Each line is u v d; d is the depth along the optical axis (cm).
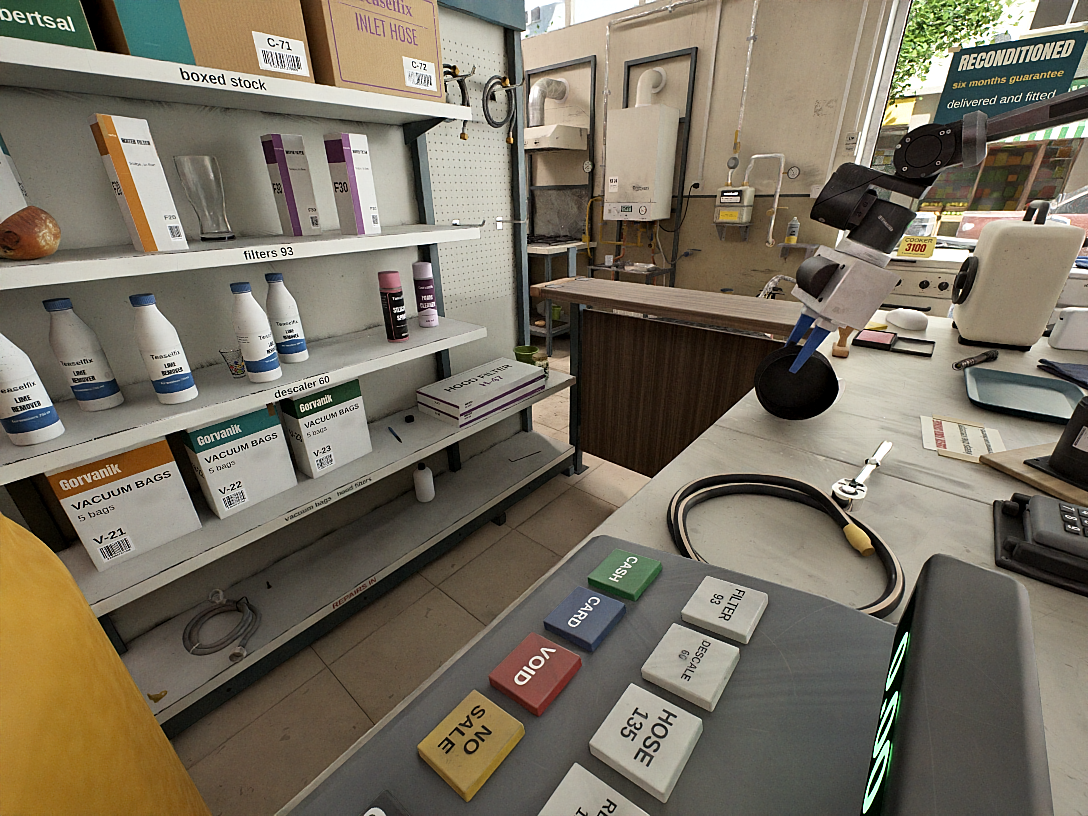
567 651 30.6
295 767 114.2
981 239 106.3
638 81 318.1
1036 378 81.7
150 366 99.1
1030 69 231.4
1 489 149.6
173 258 90.7
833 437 66.3
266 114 121.7
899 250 225.5
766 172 302.6
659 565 37.4
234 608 137.2
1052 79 228.0
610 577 36.9
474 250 185.7
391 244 124.7
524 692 28.3
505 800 23.3
